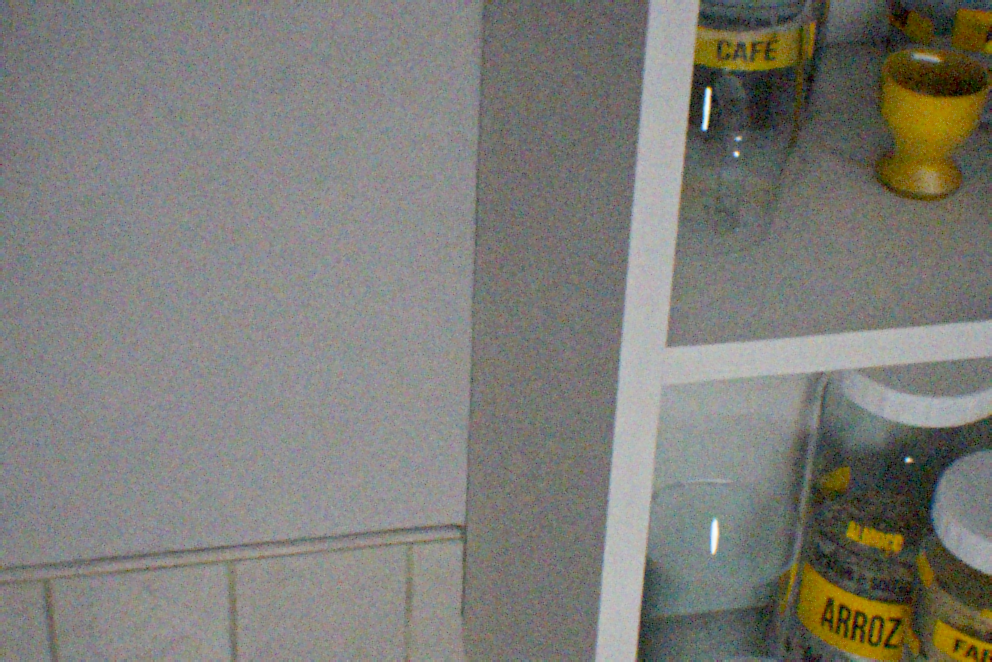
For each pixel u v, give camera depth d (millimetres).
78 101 1054
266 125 1080
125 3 1030
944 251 926
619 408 849
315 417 1187
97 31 1035
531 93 960
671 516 1242
